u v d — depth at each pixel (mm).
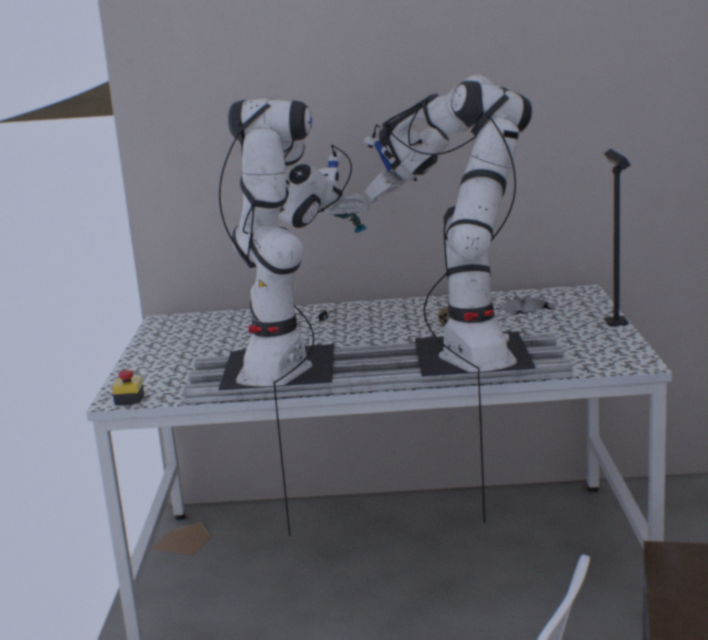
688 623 2193
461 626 2990
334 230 3519
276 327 2733
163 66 3359
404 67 3356
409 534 3508
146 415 2738
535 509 3611
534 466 3779
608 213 3496
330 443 3756
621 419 3722
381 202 3489
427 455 3769
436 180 3466
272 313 2741
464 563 3310
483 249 2629
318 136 3424
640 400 3699
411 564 3327
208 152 3442
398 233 3521
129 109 3401
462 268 2736
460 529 3516
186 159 3450
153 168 3459
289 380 2718
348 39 3330
